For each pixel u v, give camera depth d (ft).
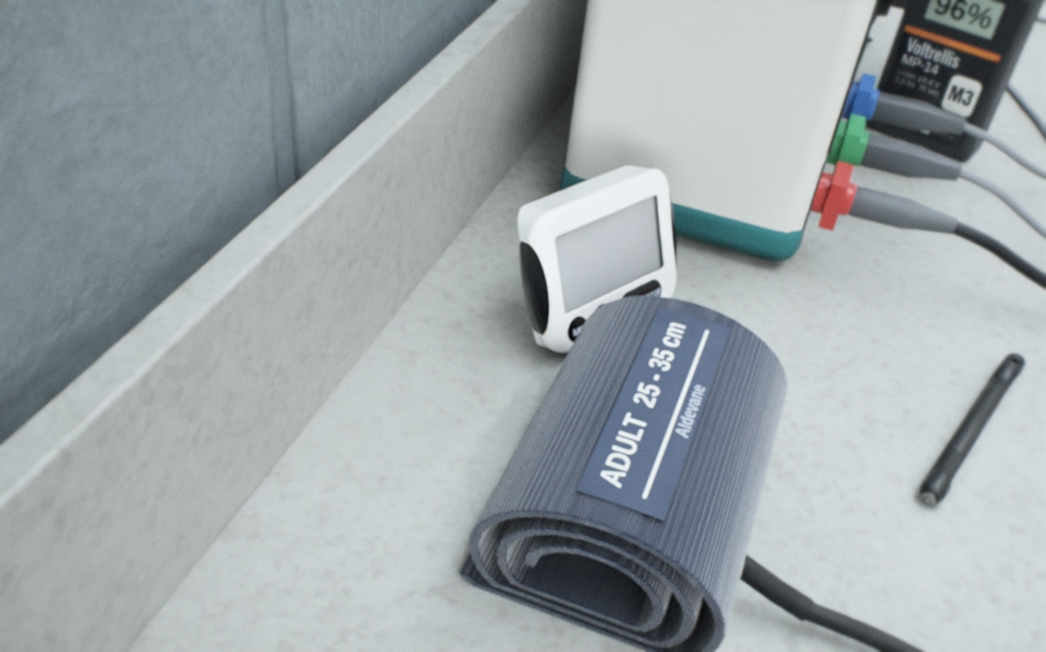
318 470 1.342
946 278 1.826
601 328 1.387
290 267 1.212
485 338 1.581
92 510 0.974
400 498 1.319
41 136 0.901
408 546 1.261
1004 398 1.586
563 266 1.503
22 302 0.940
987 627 1.252
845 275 1.804
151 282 1.121
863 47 1.547
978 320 1.737
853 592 1.272
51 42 0.881
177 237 1.143
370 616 1.180
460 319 1.611
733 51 1.588
